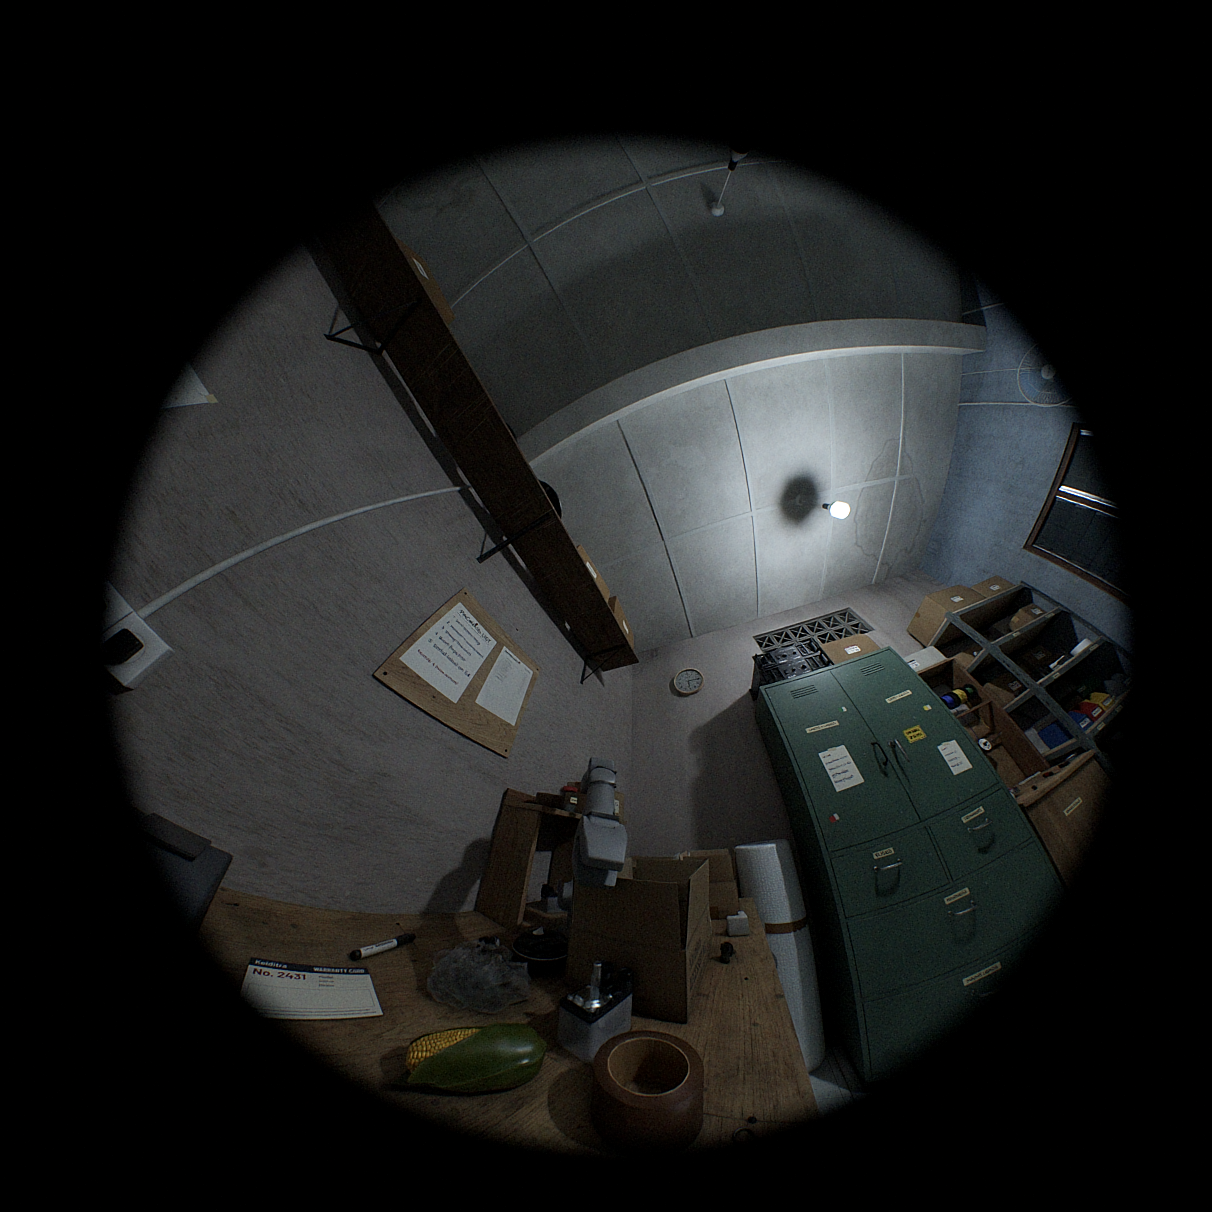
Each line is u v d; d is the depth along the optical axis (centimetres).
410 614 51.0
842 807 62.5
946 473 77.6
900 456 87.6
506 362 83.8
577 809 78.2
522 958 19.5
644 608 229.4
